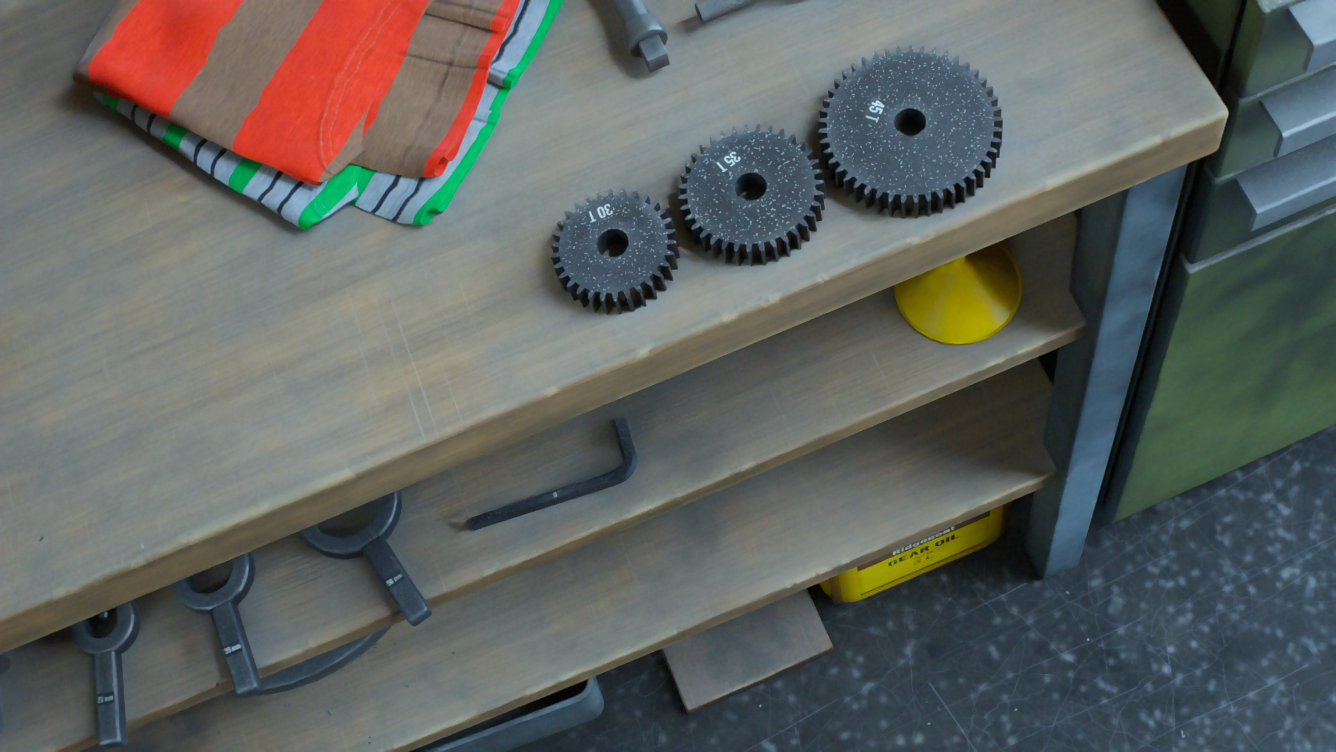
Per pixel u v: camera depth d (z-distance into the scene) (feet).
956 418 4.406
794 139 2.770
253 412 2.757
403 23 2.987
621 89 2.915
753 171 2.748
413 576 3.476
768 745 5.020
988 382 4.435
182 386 2.797
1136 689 4.925
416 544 3.504
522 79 2.954
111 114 3.061
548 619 4.340
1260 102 2.894
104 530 2.707
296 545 3.542
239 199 2.937
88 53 2.983
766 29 2.924
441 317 2.779
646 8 2.917
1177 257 3.487
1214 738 4.830
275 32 2.994
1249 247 3.470
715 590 4.308
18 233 2.981
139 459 2.752
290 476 2.699
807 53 2.891
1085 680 4.960
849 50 2.882
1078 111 2.768
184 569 2.754
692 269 2.749
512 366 2.723
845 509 4.348
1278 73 2.831
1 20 3.203
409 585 3.420
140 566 2.685
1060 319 3.505
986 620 5.081
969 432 4.385
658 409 3.553
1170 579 5.047
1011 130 2.771
